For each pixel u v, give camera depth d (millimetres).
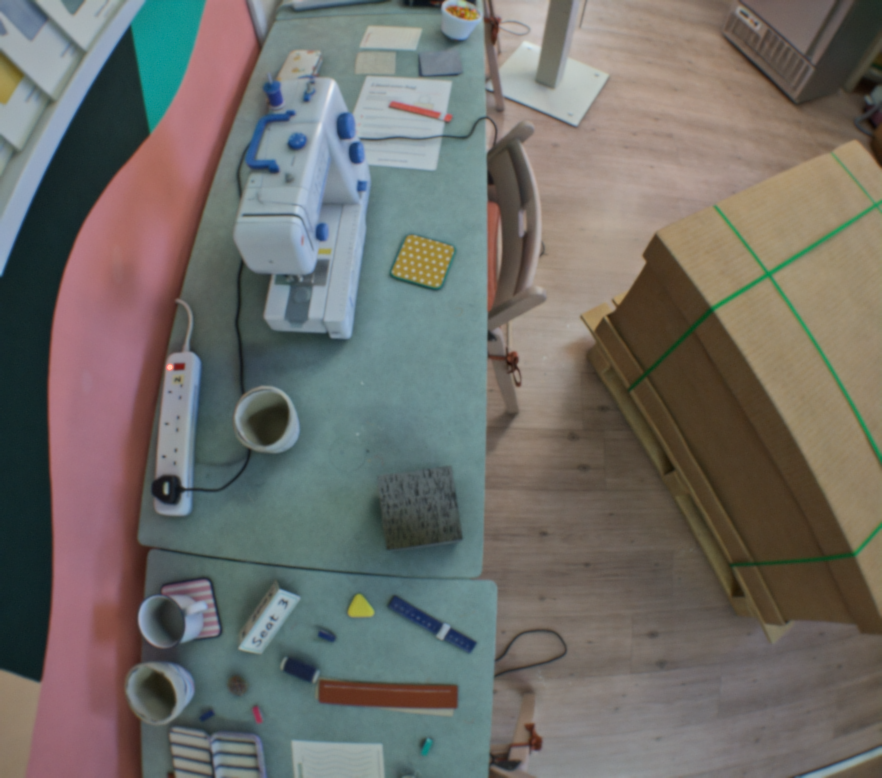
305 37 1244
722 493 1320
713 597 1456
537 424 1650
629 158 2020
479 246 1006
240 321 956
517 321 1767
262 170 717
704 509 1411
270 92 715
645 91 2173
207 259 1003
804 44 1892
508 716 1354
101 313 769
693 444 1370
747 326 1018
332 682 747
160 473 826
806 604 1091
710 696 1346
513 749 904
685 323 1178
